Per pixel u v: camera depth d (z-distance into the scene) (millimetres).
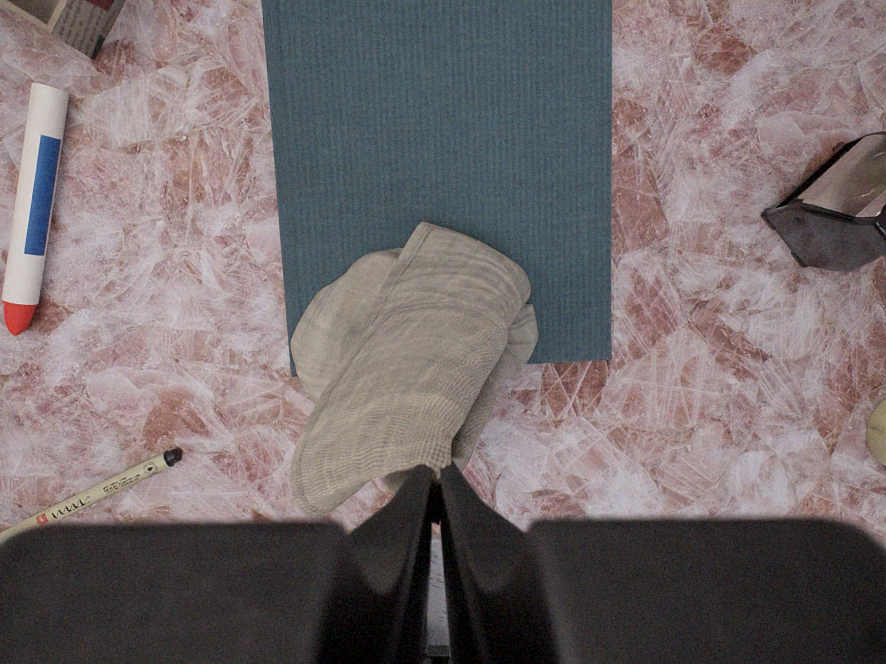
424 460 134
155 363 350
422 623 105
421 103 312
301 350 321
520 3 309
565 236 328
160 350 349
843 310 377
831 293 375
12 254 320
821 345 379
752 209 364
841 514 397
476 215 322
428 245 297
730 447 385
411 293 255
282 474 366
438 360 173
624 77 347
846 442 390
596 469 380
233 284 347
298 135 310
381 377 180
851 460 392
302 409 361
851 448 391
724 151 357
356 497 371
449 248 294
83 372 348
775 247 368
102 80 327
